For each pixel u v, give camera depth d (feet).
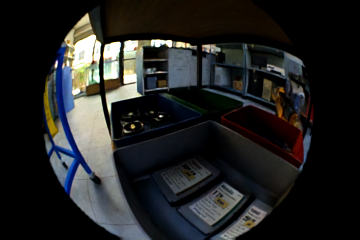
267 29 0.565
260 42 1.077
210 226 0.310
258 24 0.595
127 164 0.712
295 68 2.078
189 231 0.327
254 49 4.843
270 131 1.245
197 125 0.985
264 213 0.195
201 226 0.325
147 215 0.427
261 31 0.748
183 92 2.446
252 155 0.687
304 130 0.557
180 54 6.294
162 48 5.773
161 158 0.869
